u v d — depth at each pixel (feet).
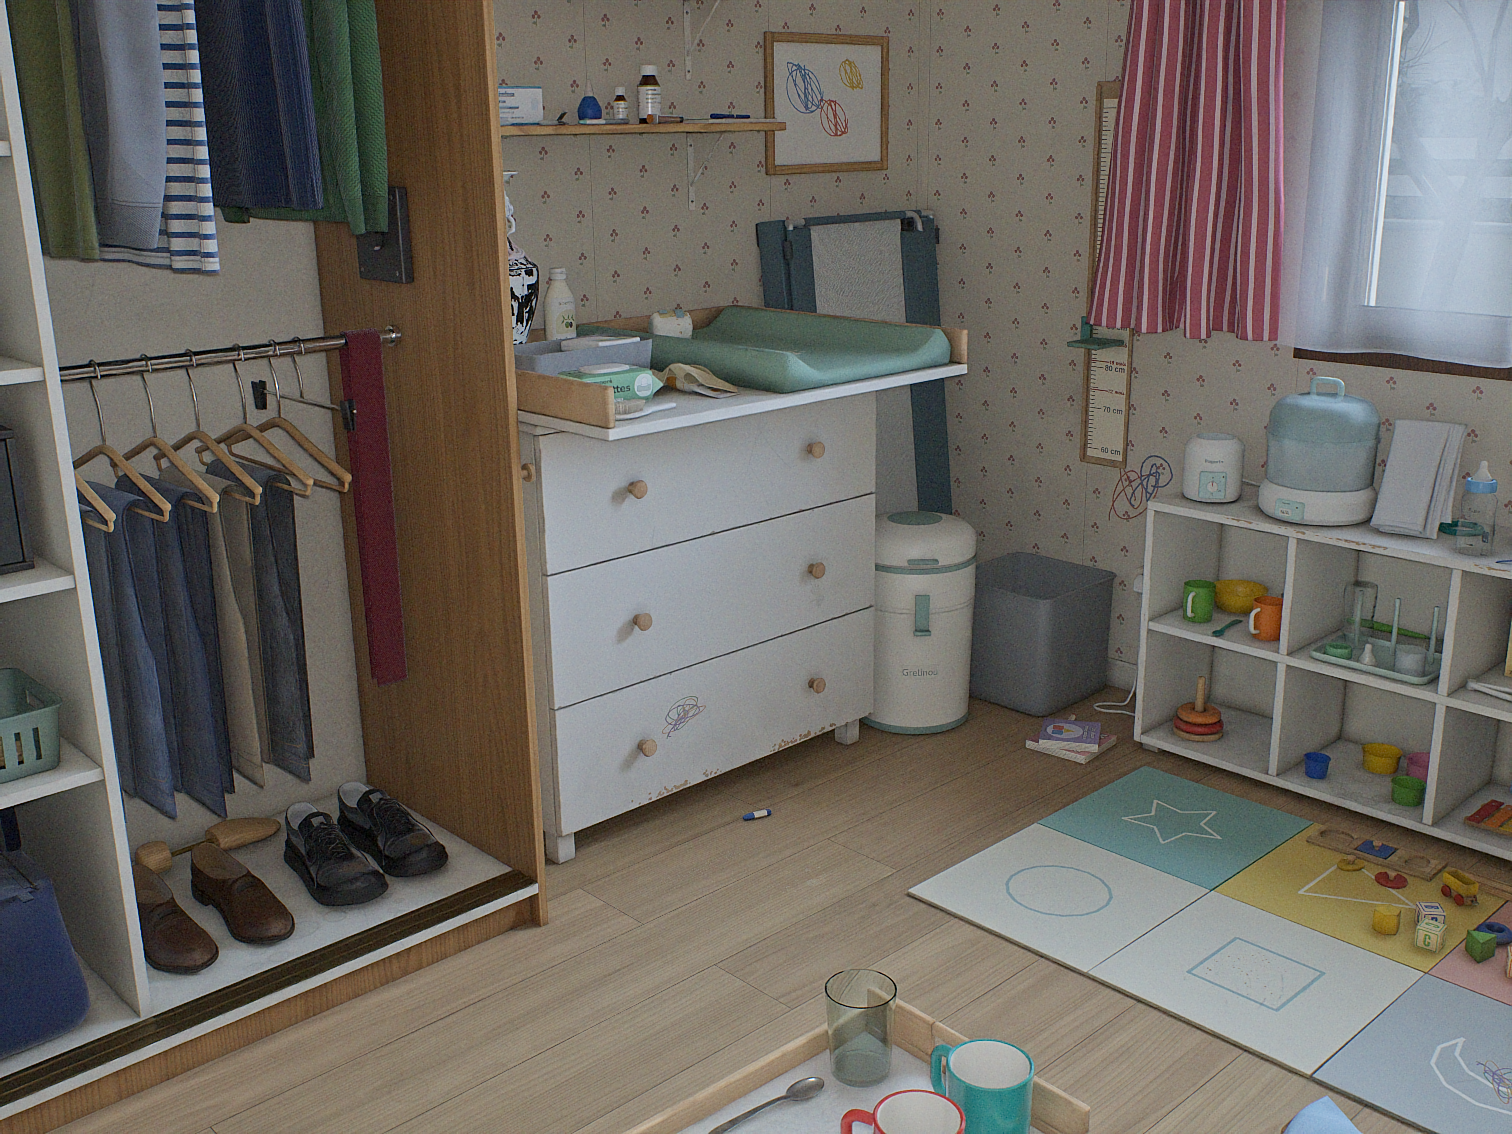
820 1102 4.822
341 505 9.579
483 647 8.659
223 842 9.118
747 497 9.951
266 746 8.334
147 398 8.610
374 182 7.577
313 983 7.827
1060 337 12.175
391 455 8.981
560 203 10.371
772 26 11.384
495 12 9.738
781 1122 4.728
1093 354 11.928
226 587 7.856
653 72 10.365
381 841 8.967
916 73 12.574
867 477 10.741
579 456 8.921
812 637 10.666
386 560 8.827
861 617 10.995
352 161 7.449
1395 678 9.686
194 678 7.828
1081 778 10.723
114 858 7.268
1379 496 9.791
